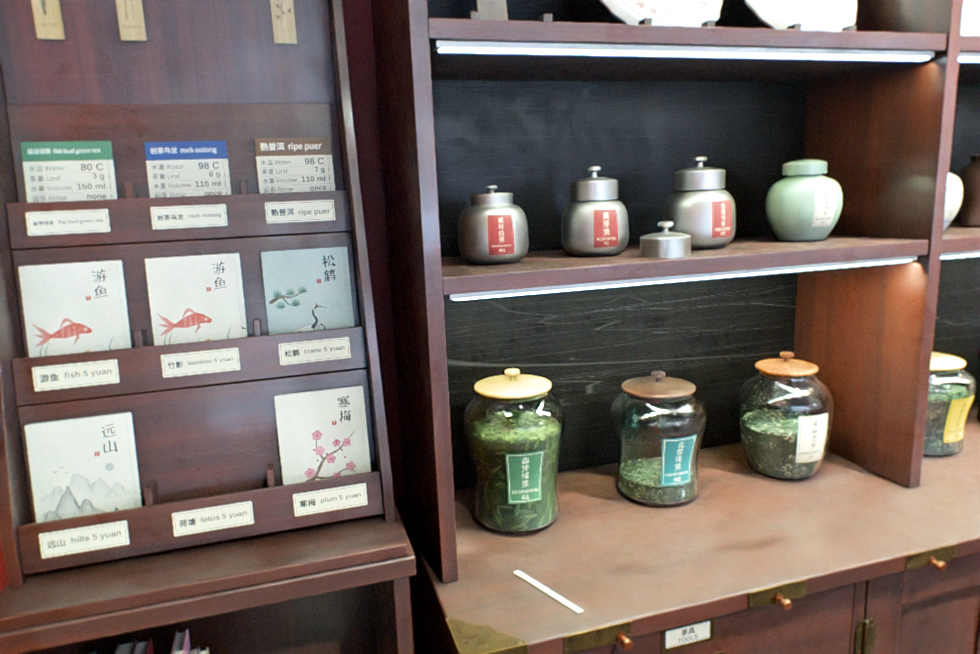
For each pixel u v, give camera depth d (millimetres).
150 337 818
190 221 825
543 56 817
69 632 652
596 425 1123
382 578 736
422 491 891
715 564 828
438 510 793
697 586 784
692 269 837
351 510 815
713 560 837
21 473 741
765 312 1180
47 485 748
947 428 1099
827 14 930
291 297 851
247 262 846
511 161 1001
